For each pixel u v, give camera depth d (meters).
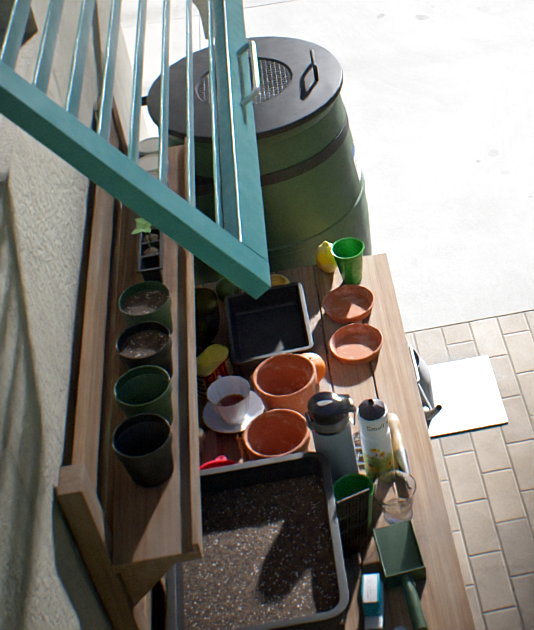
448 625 2.224
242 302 2.981
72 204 2.307
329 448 2.389
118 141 2.725
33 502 1.663
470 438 3.813
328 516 2.253
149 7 6.531
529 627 3.228
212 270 3.227
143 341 2.182
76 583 1.813
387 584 2.289
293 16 6.296
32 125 1.300
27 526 1.610
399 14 6.219
